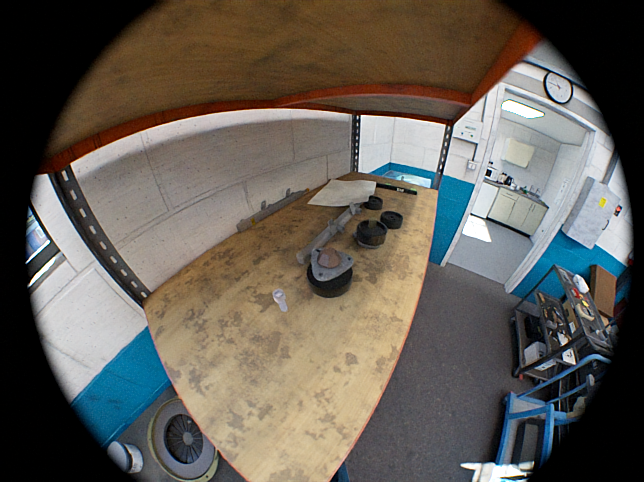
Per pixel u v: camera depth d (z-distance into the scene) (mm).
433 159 1417
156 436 180
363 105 549
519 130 1896
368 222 397
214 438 112
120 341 222
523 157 1997
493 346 1101
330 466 103
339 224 444
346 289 296
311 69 177
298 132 553
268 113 419
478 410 720
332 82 250
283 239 430
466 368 1018
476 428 616
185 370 174
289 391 175
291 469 98
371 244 359
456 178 1384
